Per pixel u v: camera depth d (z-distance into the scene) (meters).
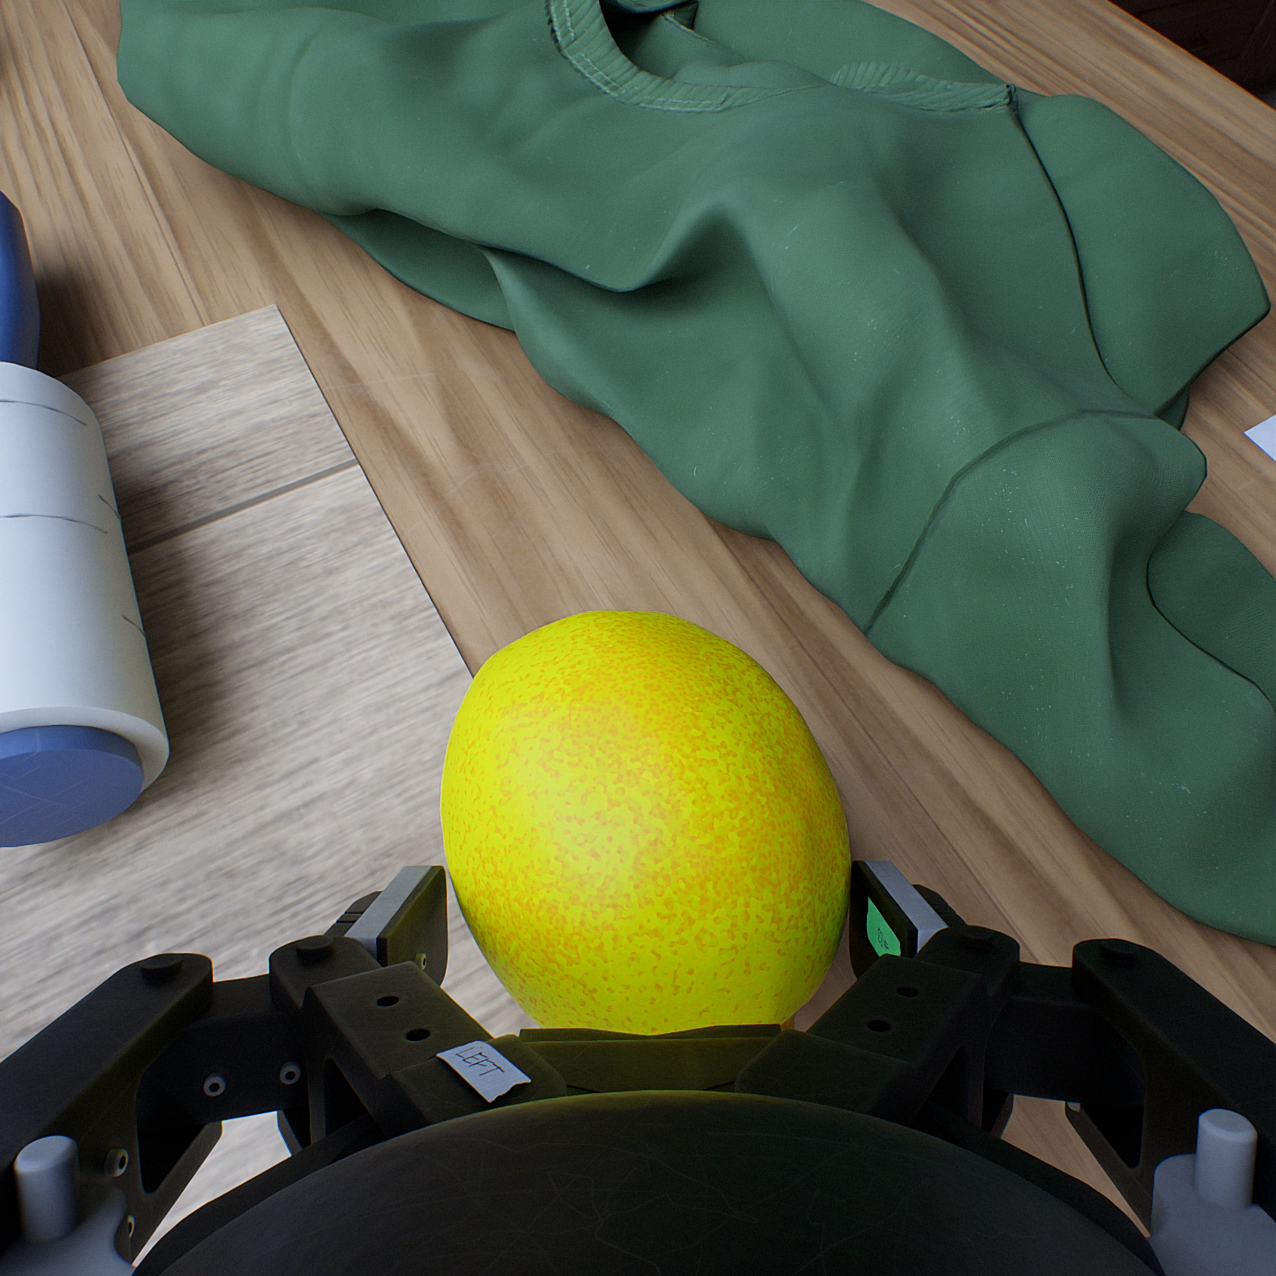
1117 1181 0.103
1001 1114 0.113
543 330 0.242
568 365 0.240
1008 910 0.202
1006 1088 0.116
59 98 0.342
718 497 0.230
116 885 0.190
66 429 0.207
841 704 0.226
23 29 0.368
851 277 0.205
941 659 0.215
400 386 0.272
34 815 0.175
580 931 0.133
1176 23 1.501
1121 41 0.423
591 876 0.134
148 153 0.326
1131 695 0.194
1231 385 0.299
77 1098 0.081
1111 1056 0.111
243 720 0.212
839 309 0.206
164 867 0.193
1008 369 0.206
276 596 0.230
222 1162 0.165
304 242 0.304
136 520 0.240
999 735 0.213
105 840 0.195
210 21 0.257
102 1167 0.085
